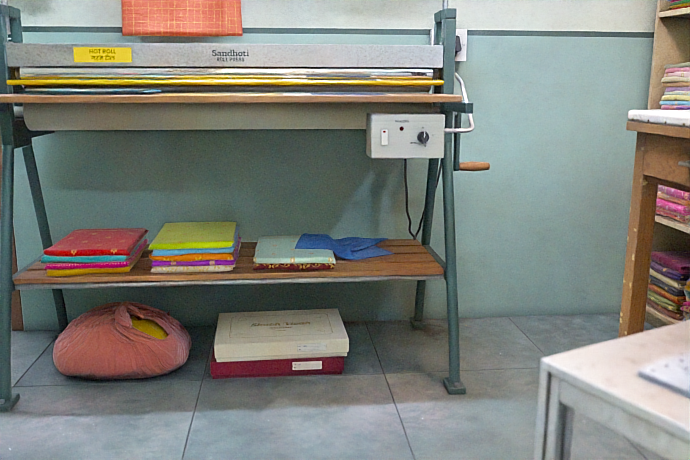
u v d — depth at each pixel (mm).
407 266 2031
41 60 1904
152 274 1939
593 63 2456
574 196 2555
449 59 2000
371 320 2582
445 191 2031
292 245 2138
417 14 2364
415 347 2323
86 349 2010
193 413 1858
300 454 1652
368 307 2570
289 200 2457
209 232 2071
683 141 1636
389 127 1800
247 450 1669
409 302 2581
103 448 1675
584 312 2658
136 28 2136
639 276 1891
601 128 2510
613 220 2589
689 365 995
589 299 2648
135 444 1694
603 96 2485
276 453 1656
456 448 1680
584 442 1708
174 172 2399
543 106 2472
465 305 2605
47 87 1948
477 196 2520
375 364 2183
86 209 2397
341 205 2479
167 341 2069
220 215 2446
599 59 2455
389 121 1797
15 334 2429
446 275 2018
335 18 2341
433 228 2530
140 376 2054
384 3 2346
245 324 2207
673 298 2367
